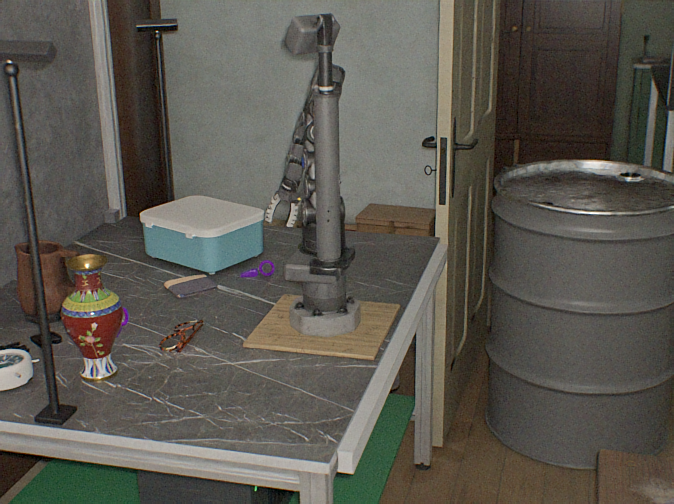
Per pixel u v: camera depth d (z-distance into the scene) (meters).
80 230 2.878
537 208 2.829
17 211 2.548
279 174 4.041
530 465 3.059
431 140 2.969
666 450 3.132
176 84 4.032
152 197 3.582
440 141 2.818
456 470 3.038
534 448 3.082
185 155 4.130
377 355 2.077
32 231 1.706
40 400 1.905
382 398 1.957
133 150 3.406
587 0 5.319
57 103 2.702
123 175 3.347
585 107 5.513
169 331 2.214
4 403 1.895
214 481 2.175
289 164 2.408
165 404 1.881
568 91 5.509
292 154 2.394
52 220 2.721
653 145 5.699
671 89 3.999
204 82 3.995
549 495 2.900
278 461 1.694
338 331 2.148
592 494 2.901
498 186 3.006
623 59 5.854
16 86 1.621
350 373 1.997
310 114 2.102
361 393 1.912
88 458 1.817
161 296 2.421
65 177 2.773
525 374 3.022
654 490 1.948
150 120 3.518
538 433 3.056
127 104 3.336
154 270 2.601
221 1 3.859
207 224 2.544
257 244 2.655
